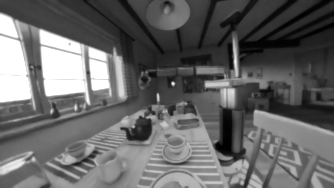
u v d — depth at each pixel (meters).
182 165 0.328
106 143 0.506
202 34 2.102
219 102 2.617
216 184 0.241
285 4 1.135
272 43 2.467
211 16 1.437
